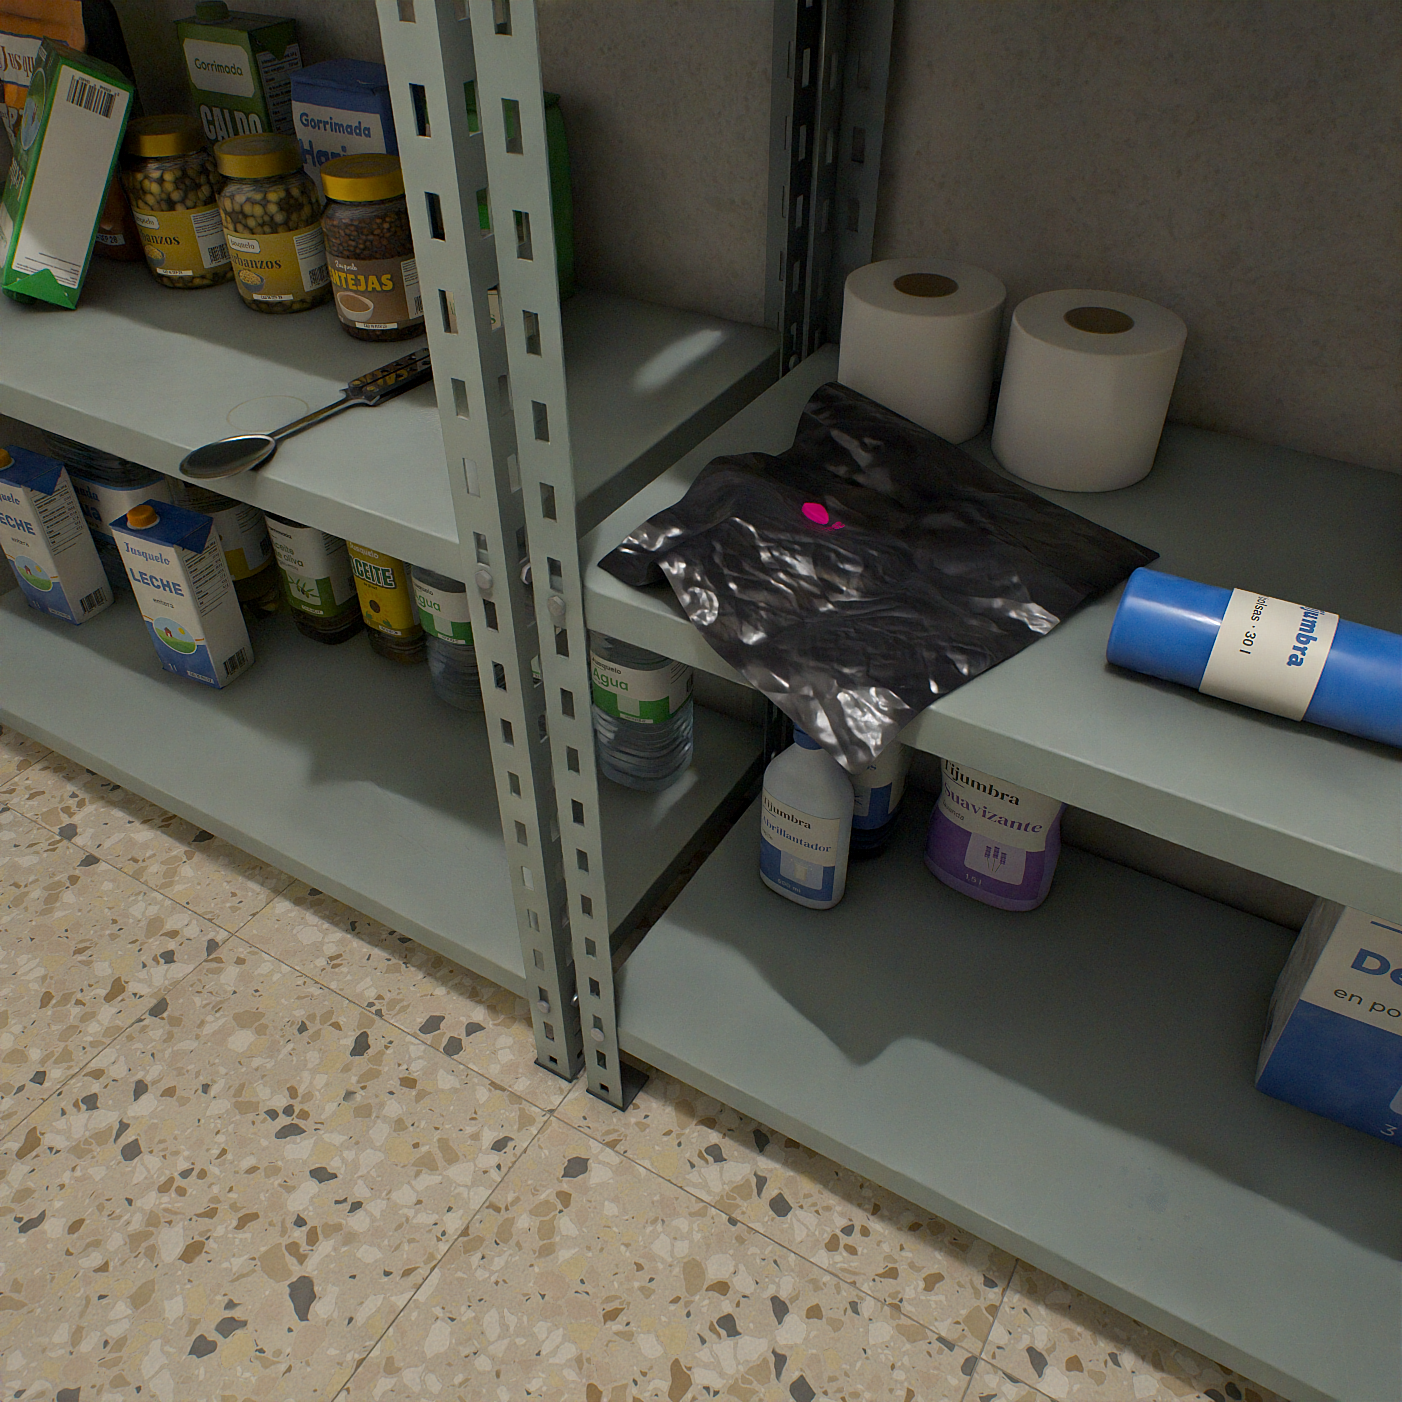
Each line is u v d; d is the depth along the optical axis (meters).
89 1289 0.959
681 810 1.198
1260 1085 0.950
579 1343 0.926
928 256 0.927
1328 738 0.614
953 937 1.075
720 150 0.967
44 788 1.399
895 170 0.903
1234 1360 0.818
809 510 0.759
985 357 0.823
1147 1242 0.863
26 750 1.449
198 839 1.336
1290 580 0.724
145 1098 1.089
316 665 1.379
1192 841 0.595
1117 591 0.715
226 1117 1.074
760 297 1.022
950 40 0.833
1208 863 1.110
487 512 0.724
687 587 0.679
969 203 0.888
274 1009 1.163
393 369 0.928
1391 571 0.731
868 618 0.683
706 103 0.951
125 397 0.918
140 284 1.094
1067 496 0.800
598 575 0.730
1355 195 0.761
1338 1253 0.856
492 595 0.766
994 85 0.835
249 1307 0.948
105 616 1.454
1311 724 0.623
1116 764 0.600
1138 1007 1.017
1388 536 0.761
